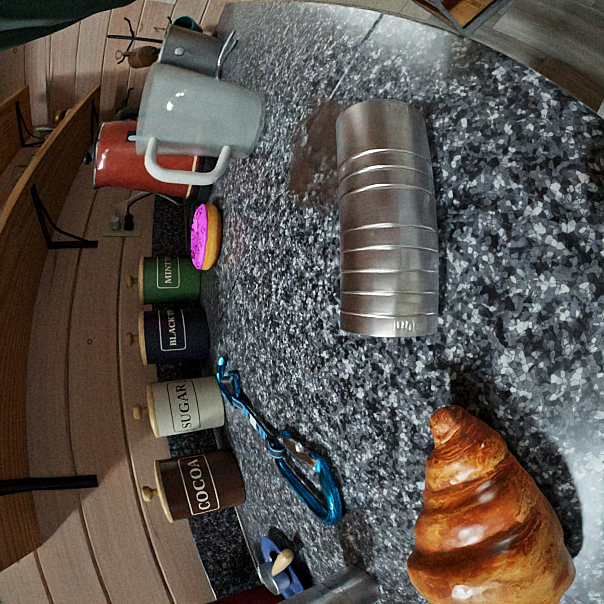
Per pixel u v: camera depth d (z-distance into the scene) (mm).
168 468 324
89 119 635
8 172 514
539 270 63
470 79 69
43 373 385
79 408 396
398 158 76
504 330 75
